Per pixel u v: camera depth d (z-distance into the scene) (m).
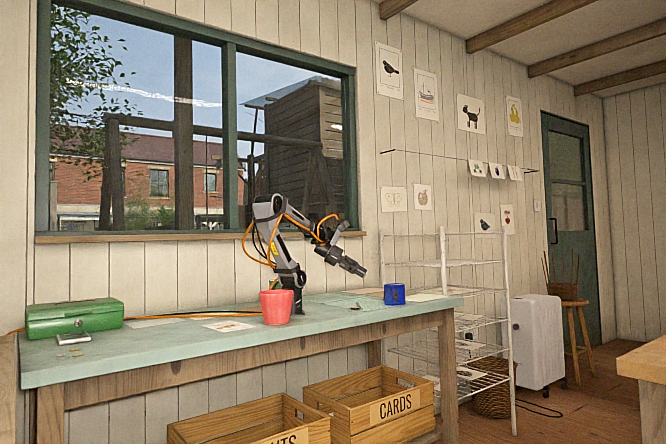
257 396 1.812
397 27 2.483
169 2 1.687
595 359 3.435
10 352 0.888
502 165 2.865
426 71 2.617
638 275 3.968
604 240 4.060
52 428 0.927
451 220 2.677
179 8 1.710
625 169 4.062
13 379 0.707
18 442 1.321
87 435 1.432
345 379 1.914
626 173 4.055
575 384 2.885
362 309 1.527
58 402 0.937
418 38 2.591
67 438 1.398
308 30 2.092
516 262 3.103
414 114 2.527
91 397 0.987
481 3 2.434
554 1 2.413
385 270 2.307
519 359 2.673
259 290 1.848
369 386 1.997
